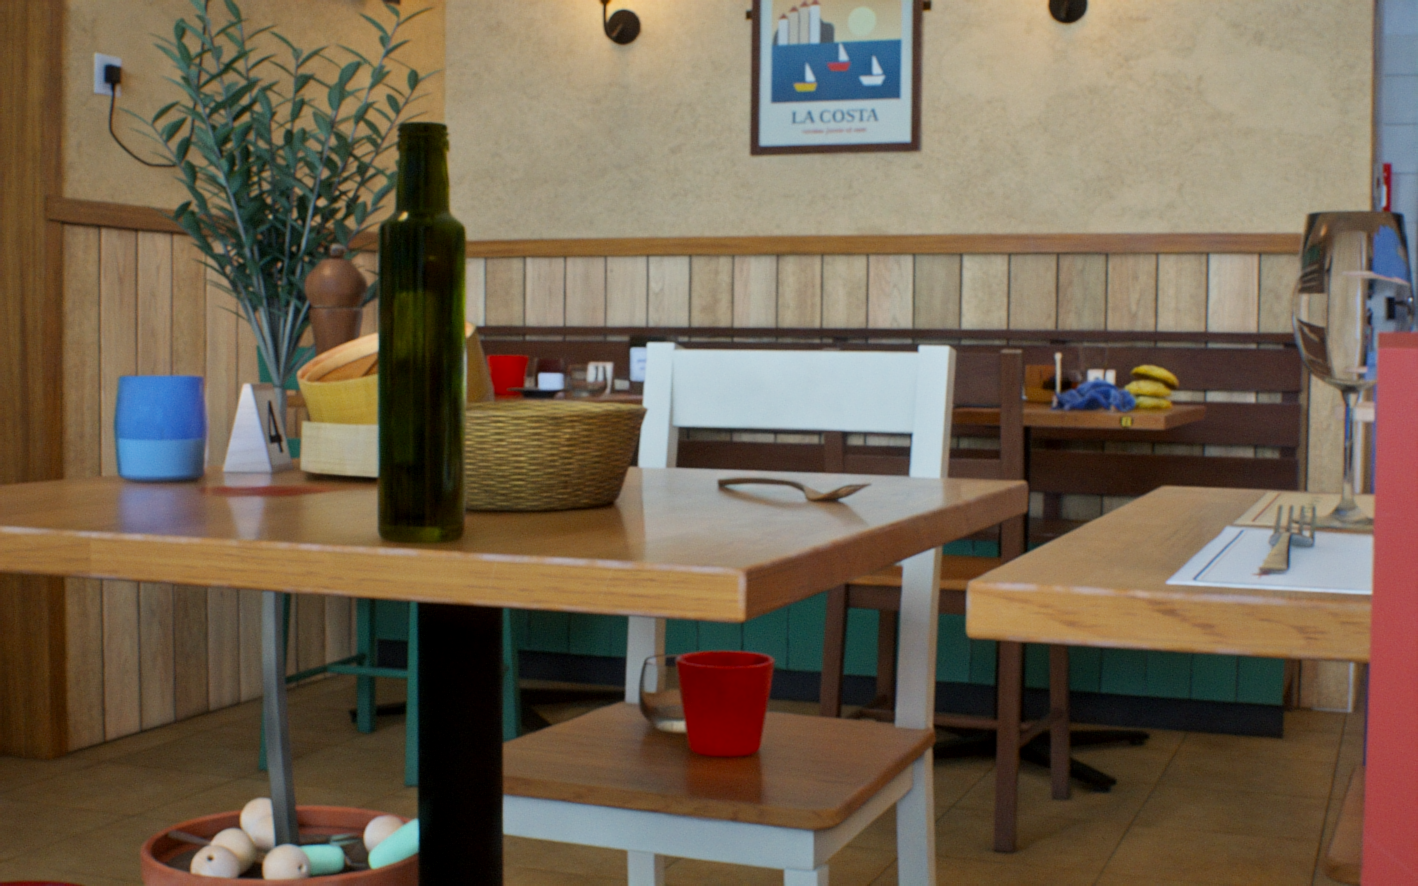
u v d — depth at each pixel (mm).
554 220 5071
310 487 1401
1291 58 4360
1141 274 4519
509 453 1181
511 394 4225
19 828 3192
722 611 916
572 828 1693
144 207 3935
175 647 4124
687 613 922
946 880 2970
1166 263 4496
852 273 4780
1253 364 4395
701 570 919
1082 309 4576
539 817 1705
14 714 3742
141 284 3965
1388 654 457
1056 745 3506
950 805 3468
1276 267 4403
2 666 3746
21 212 3663
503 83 5102
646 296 4989
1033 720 4283
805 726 1930
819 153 4771
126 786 3520
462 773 1343
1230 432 4398
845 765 1750
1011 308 4639
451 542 1015
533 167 5084
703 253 4903
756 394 2040
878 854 3123
